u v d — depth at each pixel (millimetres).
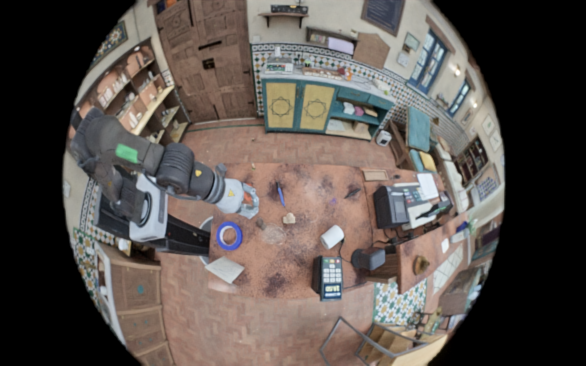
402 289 278
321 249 544
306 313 1052
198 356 584
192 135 2056
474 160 980
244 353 756
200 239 926
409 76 1161
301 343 865
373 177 700
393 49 930
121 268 465
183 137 2034
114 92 495
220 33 974
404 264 320
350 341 817
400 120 1946
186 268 1174
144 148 129
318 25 954
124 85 560
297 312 1060
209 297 1062
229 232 563
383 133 1889
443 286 807
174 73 1252
